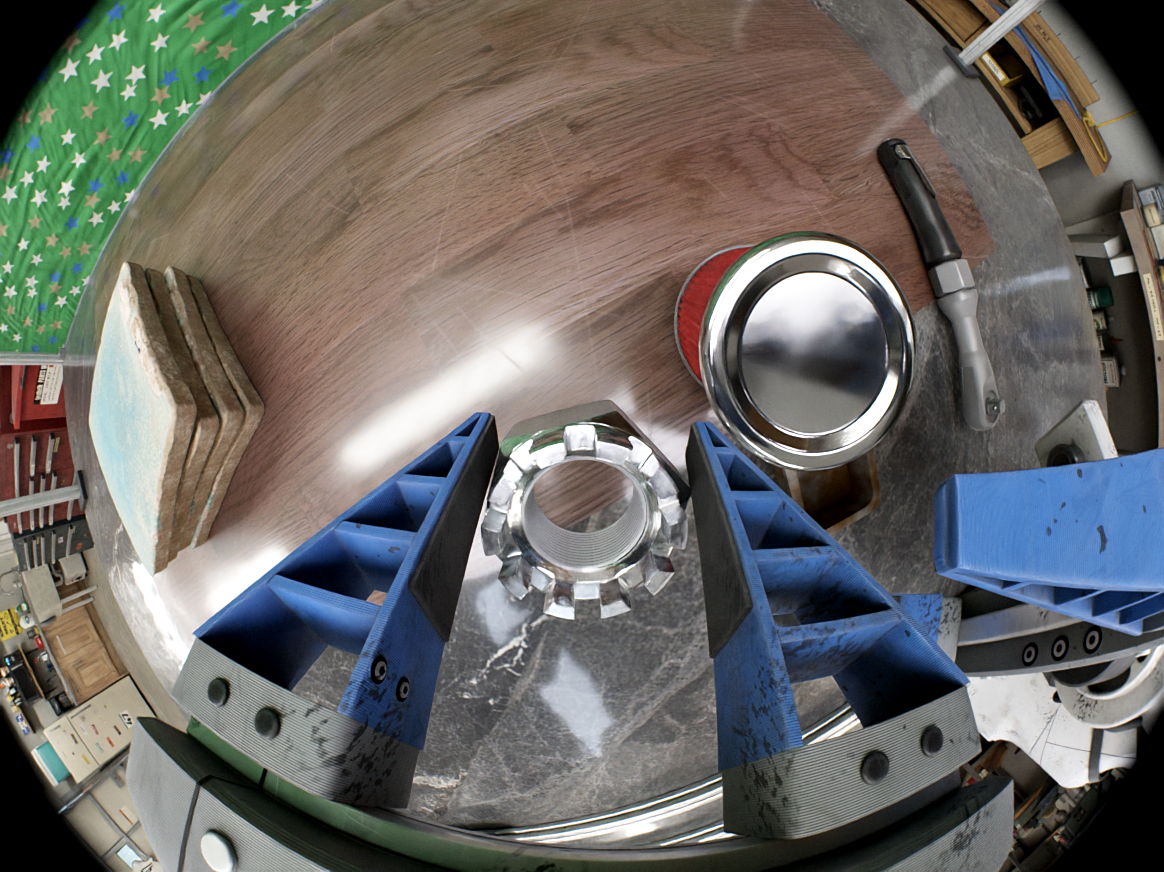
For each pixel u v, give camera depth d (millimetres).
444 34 209
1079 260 363
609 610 84
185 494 186
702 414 229
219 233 230
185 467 173
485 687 252
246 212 228
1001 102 351
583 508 236
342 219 227
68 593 1040
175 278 190
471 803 268
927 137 197
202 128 220
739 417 107
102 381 150
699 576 240
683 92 210
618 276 224
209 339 209
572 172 220
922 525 231
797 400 104
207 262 233
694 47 204
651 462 82
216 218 229
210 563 255
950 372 220
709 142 214
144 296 147
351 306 231
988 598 74
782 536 69
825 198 213
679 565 239
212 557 255
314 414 238
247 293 233
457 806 270
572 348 229
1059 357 206
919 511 230
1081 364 201
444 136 219
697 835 256
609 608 84
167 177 226
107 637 1346
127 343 140
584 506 235
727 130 212
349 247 228
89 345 254
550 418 98
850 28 189
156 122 171
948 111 190
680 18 201
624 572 92
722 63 205
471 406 233
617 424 85
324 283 231
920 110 196
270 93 216
